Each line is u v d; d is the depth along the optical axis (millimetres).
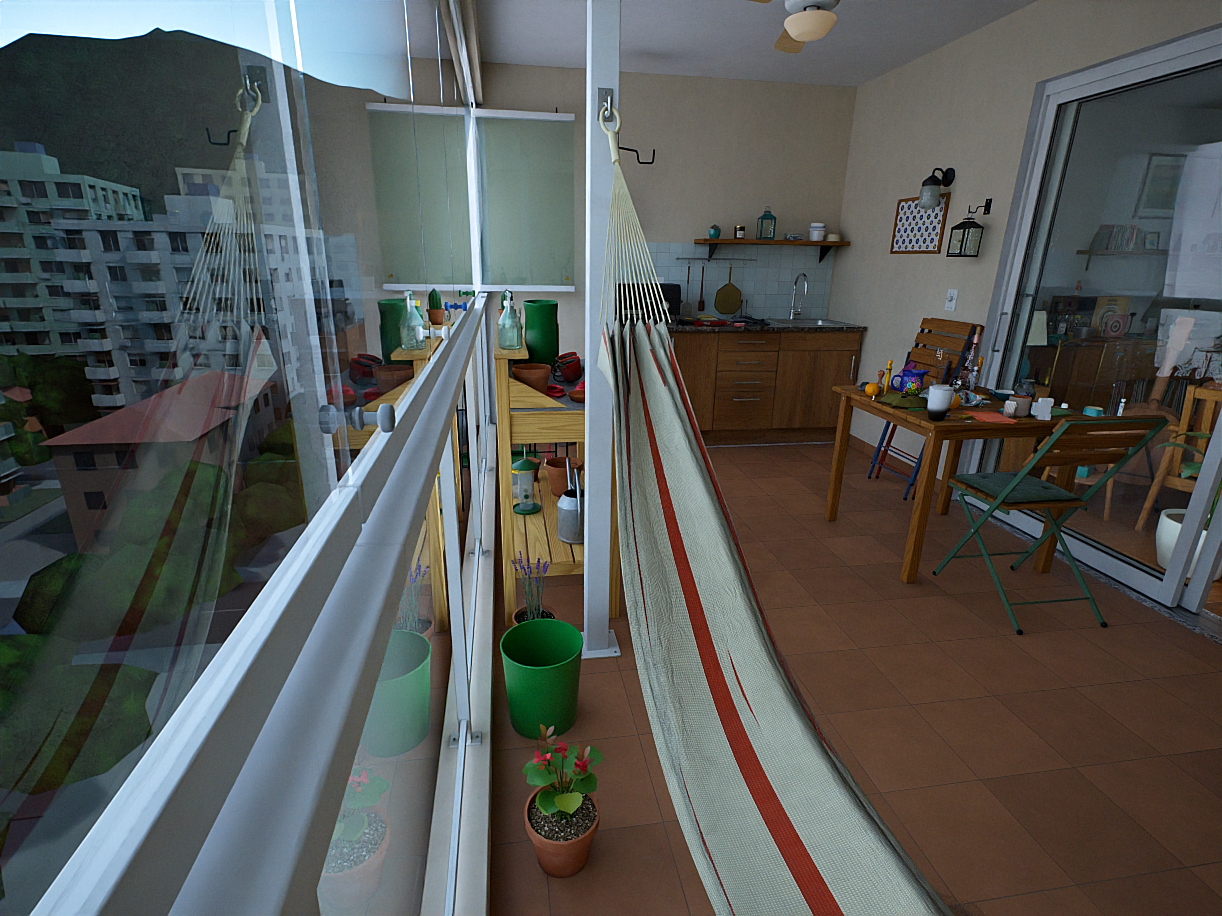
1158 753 1799
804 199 4672
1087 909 1361
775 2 3043
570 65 4091
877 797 1632
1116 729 1888
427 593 2574
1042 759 1768
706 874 715
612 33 1619
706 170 4491
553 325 2765
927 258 3811
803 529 3249
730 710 936
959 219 3536
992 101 3276
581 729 1847
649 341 1410
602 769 1705
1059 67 2885
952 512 3505
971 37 3405
